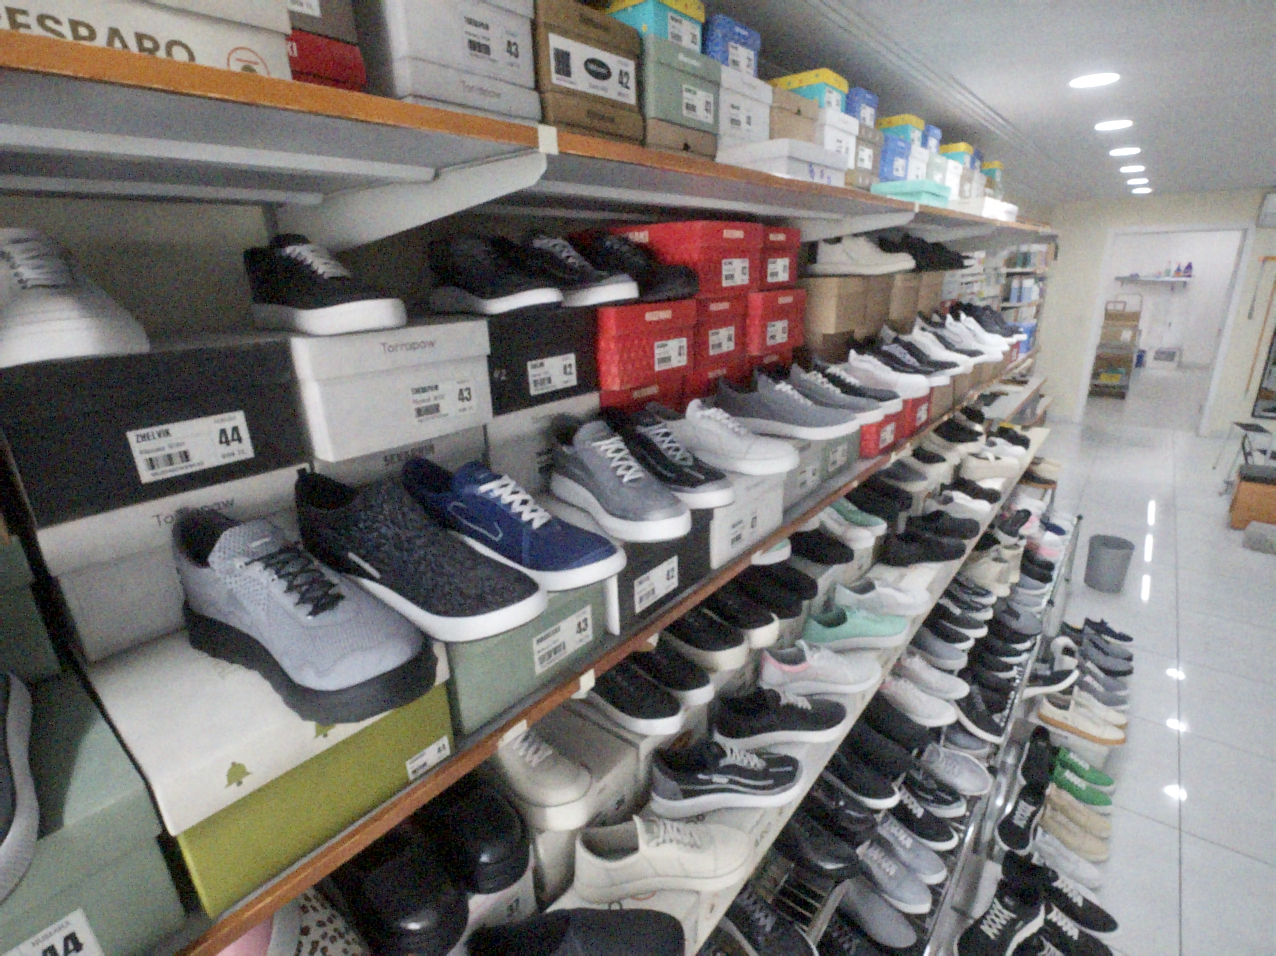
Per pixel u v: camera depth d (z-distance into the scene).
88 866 0.422
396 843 0.772
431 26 0.750
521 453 0.967
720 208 1.134
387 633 0.506
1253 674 2.834
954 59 1.863
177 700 0.532
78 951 0.429
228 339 0.682
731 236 1.242
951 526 1.929
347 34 0.675
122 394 0.567
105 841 0.428
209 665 0.581
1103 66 1.965
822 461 1.400
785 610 1.301
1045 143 3.282
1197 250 10.142
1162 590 3.579
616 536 0.817
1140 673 2.876
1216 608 3.375
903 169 2.043
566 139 0.604
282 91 0.410
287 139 0.510
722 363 1.368
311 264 0.708
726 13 1.474
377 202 0.780
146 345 0.551
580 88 0.938
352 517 0.640
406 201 0.743
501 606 0.589
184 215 0.877
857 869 1.234
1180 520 4.508
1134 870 1.951
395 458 0.797
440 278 0.969
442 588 0.605
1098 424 7.152
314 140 0.518
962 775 1.730
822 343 1.761
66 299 0.484
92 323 0.485
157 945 0.470
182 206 0.873
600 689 1.049
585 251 1.166
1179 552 4.026
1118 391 8.847
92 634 0.585
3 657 0.539
